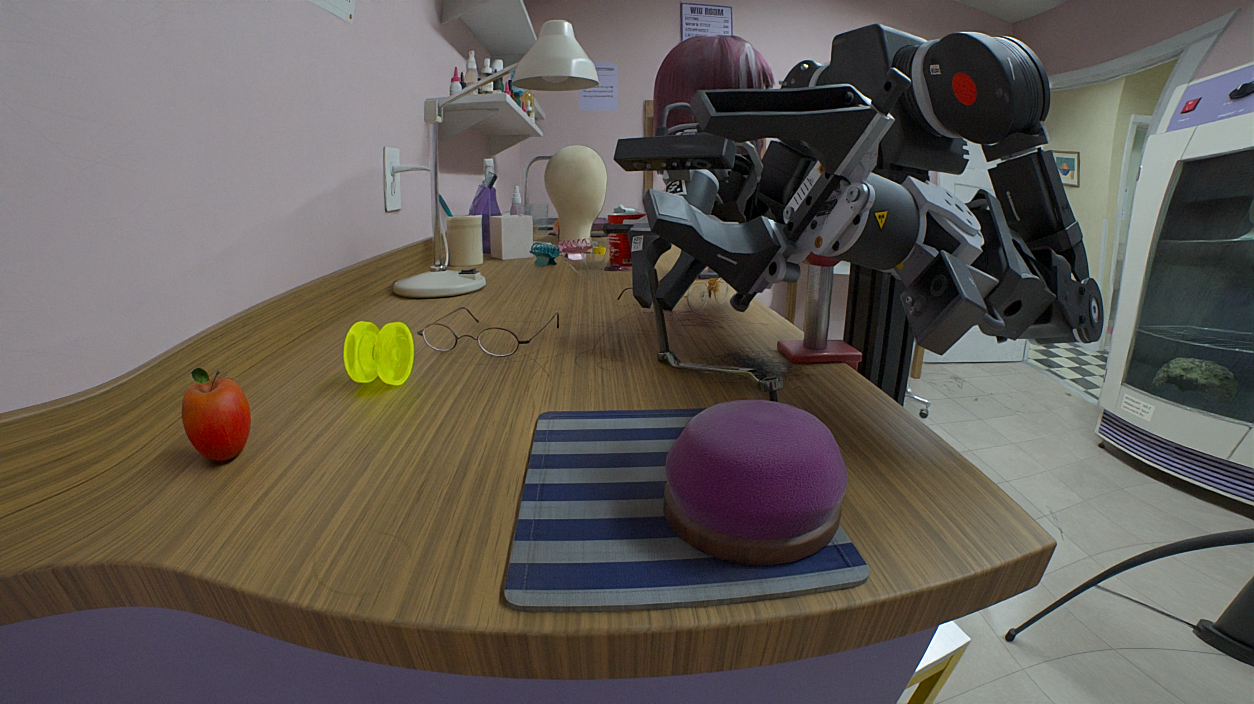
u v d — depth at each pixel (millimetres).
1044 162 345
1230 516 1388
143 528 214
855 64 497
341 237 786
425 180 1228
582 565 241
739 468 237
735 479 236
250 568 211
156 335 349
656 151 530
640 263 550
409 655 205
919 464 331
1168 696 842
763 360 547
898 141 458
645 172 2972
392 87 952
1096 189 3291
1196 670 897
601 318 717
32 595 190
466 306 787
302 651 212
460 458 346
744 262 304
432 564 241
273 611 197
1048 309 347
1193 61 1814
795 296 3142
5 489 220
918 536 255
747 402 278
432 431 383
